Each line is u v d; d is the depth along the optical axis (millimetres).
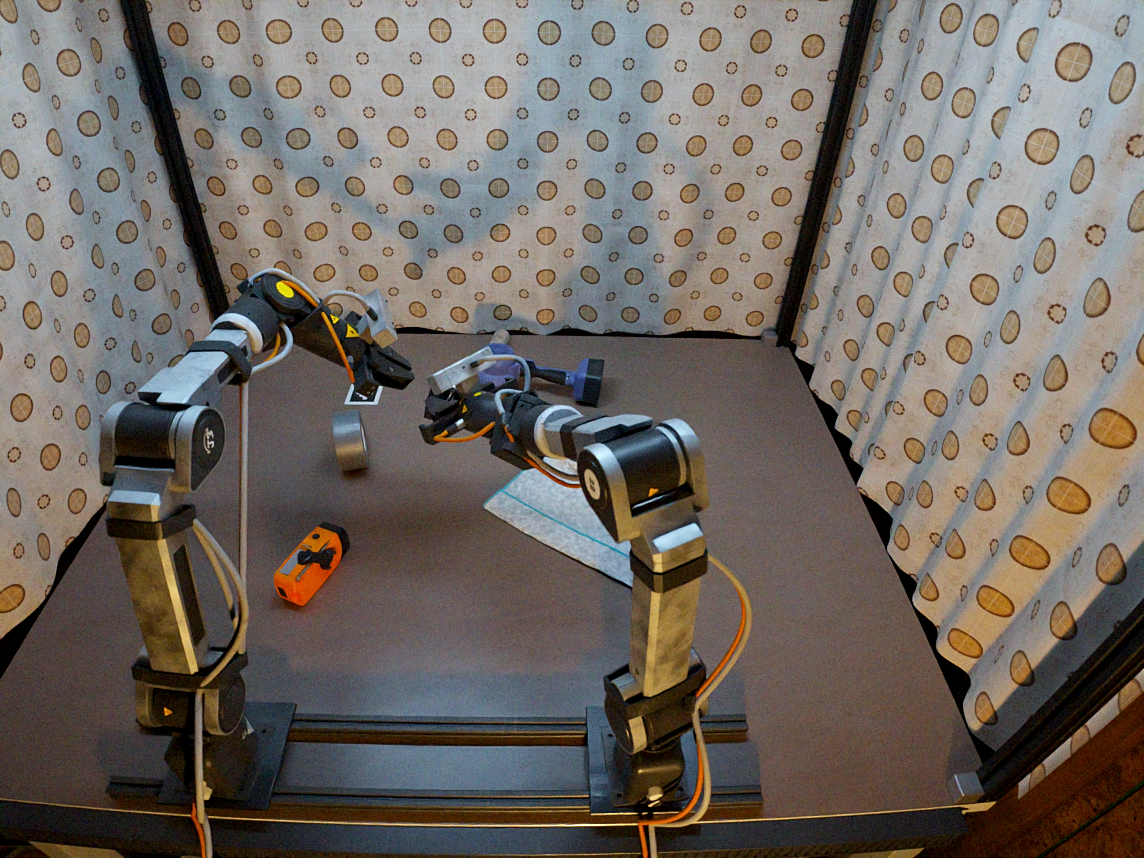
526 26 1134
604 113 1229
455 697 844
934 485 932
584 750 796
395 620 929
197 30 1107
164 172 1233
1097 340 644
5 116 841
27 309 894
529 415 738
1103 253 640
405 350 1451
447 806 720
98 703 805
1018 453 759
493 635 917
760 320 1522
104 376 1101
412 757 781
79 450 1009
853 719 833
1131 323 608
